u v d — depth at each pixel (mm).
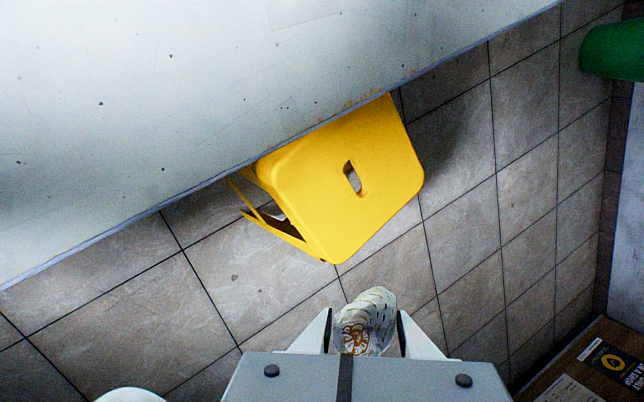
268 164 689
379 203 824
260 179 716
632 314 2513
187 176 309
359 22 339
